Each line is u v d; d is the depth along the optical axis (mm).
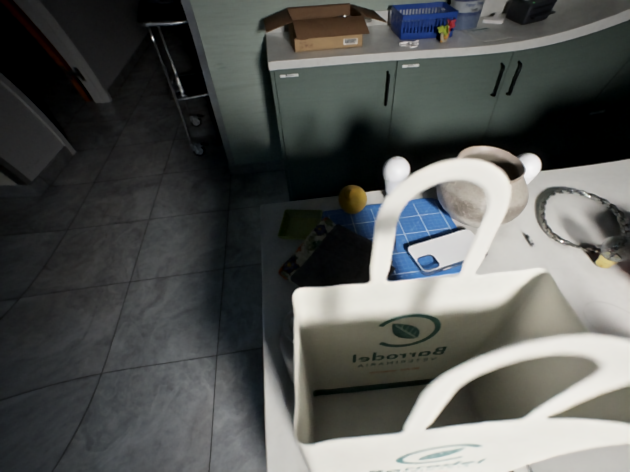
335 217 737
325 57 1498
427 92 1708
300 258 636
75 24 3150
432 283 295
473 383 460
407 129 1848
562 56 1690
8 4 2894
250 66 1910
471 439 245
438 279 291
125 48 3893
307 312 315
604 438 242
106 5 3760
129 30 4106
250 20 1743
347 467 286
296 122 1714
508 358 131
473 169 205
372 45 1599
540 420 215
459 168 204
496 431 232
